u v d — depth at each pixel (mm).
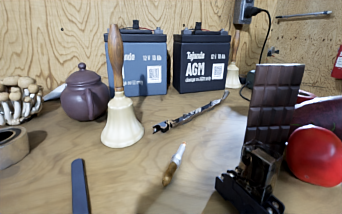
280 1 2824
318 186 202
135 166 227
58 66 499
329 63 2183
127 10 504
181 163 234
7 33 444
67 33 480
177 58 491
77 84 302
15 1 429
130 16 511
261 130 224
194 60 475
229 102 443
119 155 247
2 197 182
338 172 170
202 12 567
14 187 194
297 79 207
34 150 254
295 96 214
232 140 286
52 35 472
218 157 246
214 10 577
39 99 329
